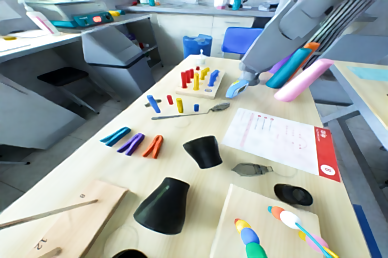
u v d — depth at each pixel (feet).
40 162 3.185
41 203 0.763
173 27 5.063
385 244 1.302
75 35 2.901
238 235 0.621
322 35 2.982
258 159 0.962
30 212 0.733
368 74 1.531
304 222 0.656
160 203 0.571
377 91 1.286
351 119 4.258
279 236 0.619
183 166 0.923
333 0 0.542
